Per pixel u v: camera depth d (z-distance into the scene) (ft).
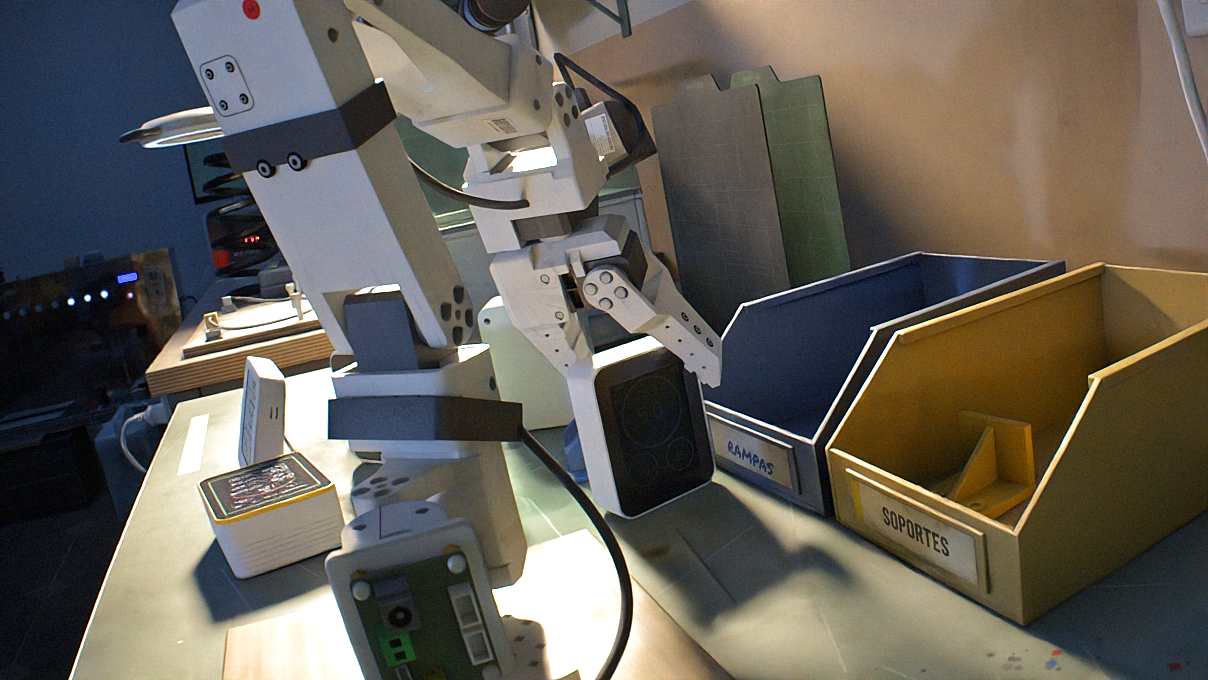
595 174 1.353
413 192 0.923
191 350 2.970
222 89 0.838
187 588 1.284
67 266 9.309
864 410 1.302
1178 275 1.360
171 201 12.902
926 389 1.352
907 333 1.319
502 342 1.943
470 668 0.738
